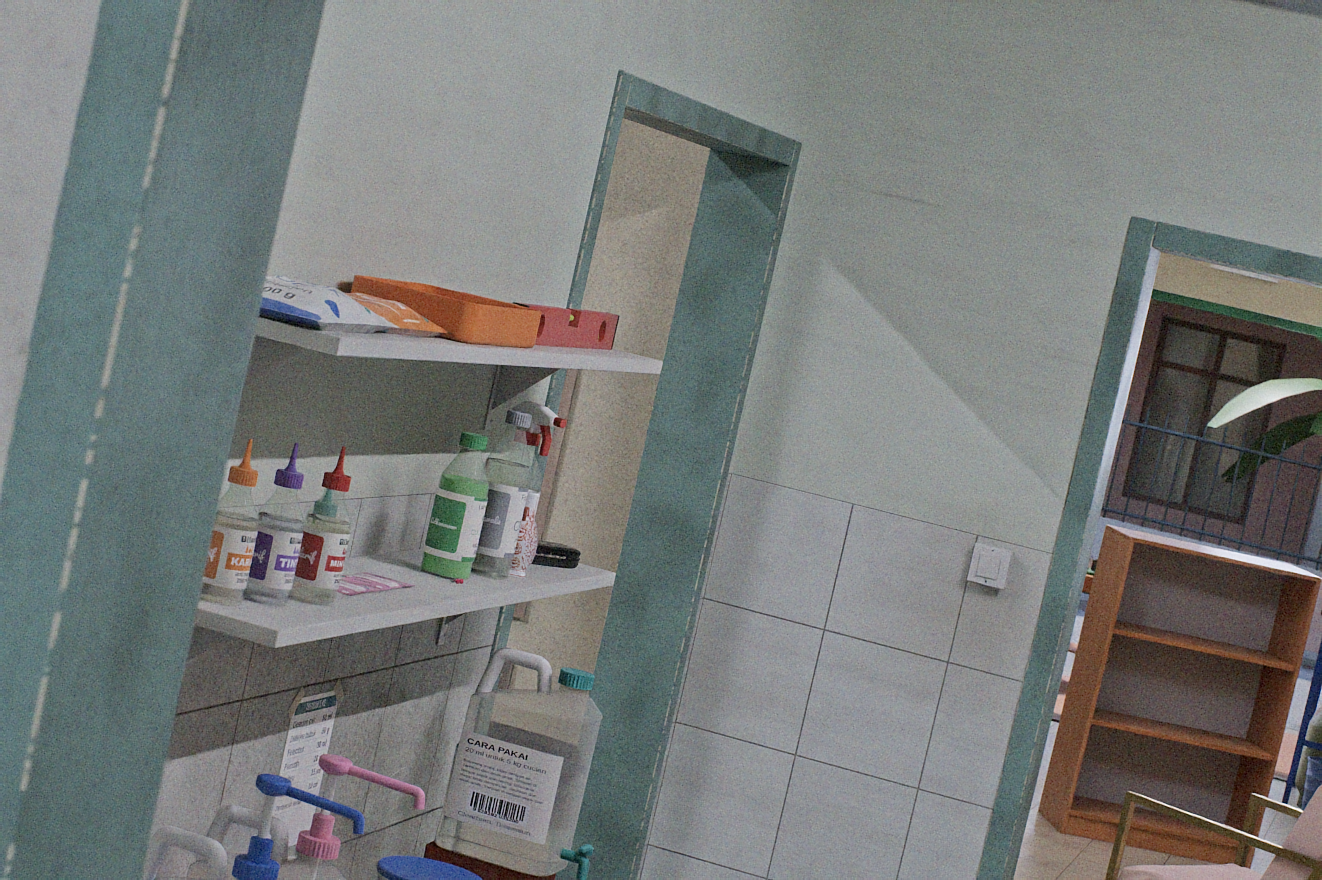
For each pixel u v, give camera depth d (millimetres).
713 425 5312
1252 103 5110
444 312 3352
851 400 5335
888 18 5309
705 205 5314
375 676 3831
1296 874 7870
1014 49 5239
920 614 5298
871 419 5324
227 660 3345
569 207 4144
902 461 5307
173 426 1484
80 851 1493
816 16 5220
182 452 1502
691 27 4505
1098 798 11153
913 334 5299
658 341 5447
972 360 5266
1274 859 7928
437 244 3679
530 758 3979
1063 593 5210
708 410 5314
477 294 3864
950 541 5281
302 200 3244
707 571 5406
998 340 5252
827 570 5351
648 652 5352
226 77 1447
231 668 3361
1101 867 10267
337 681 3696
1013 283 5242
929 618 5293
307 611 3129
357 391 3537
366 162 3395
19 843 1423
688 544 5327
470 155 3716
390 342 3073
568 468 5502
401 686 3938
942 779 5287
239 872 3060
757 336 5321
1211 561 11105
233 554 3030
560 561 4011
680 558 5332
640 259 5457
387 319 3187
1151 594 11094
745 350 5292
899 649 5310
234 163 1480
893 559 5313
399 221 3537
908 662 5305
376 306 3210
